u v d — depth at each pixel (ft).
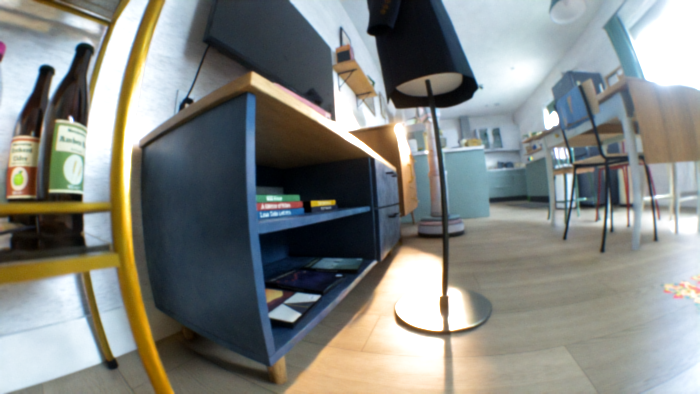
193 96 1.924
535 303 1.460
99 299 1.008
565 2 2.553
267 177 2.918
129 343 1.097
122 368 0.875
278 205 1.478
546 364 0.761
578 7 2.452
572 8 2.632
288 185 3.214
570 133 3.184
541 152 13.291
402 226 8.589
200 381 0.991
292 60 3.095
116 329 1.039
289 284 1.859
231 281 0.963
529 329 1.152
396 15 1.459
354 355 1.366
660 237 1.312
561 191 7.114
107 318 1.000
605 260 1.630
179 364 1.109
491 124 19.035
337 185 2.922
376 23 1.507
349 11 7.408
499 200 17.520
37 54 0.530
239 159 0.933
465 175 8.858
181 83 1.799
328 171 2.972
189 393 0.863
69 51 0.755
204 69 2.046
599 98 1.929
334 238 2.937
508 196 17.153
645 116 1.107
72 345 0.691
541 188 11.208
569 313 1.103
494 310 1.591
